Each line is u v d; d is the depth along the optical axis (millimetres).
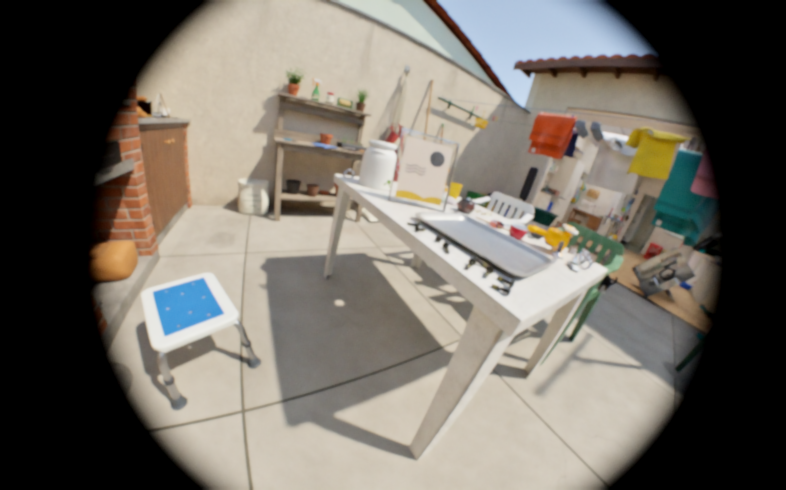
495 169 4142
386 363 1004
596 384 1086
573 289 537
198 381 673
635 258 5492
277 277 1367
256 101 1885
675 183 1501
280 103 1935
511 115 3696
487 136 3644
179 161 1564
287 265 1513
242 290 1176
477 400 912
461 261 534
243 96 1804
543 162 3805
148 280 993
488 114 3427
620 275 3357
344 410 758
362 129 2503
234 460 506
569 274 637
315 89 2027
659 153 1364
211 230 1653
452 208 1096
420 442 633
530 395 974
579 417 879
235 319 700
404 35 2237
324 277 1500
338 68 2110
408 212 828
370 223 2682
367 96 2411
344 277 1558
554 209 5097
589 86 2970
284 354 905
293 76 1870
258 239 1725
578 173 5196
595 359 1290
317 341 1019
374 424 737
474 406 882
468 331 498
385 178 1077
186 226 1600
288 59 1841
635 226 7288
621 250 1187
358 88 2317
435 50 2482
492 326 446
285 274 1417
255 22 1539
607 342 1492
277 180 1951
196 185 1928
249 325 982
